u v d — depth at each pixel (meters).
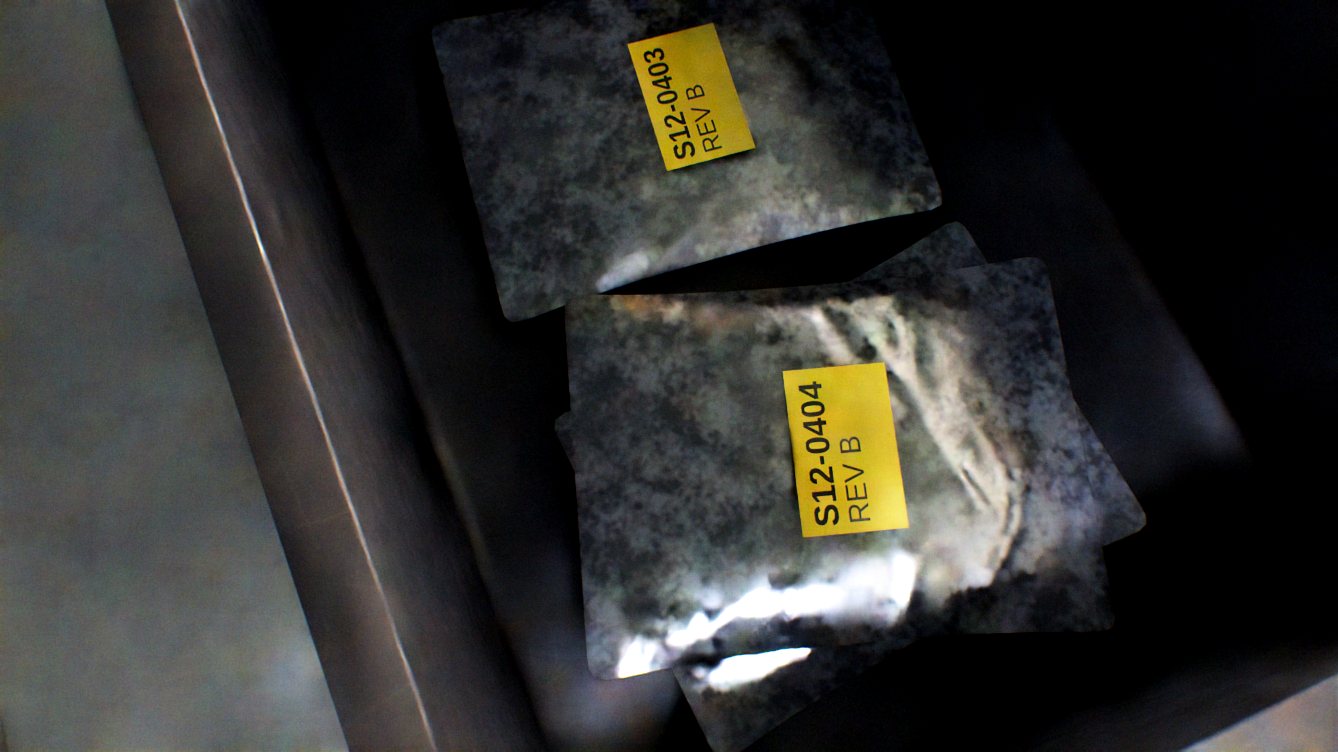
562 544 0.382
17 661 0.373
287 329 0.227
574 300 0.377
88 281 0.411
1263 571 0.383
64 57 0.436
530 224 0.400
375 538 0.226
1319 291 0.327
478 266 0.410
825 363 0.362
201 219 0.234
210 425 0.396
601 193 0.401
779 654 0.359
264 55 0.363
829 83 0.415
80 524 0.386
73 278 0.411
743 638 0.344
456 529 0.363
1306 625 0.279
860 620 0.344
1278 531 0.386
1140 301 0.410
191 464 0.392
